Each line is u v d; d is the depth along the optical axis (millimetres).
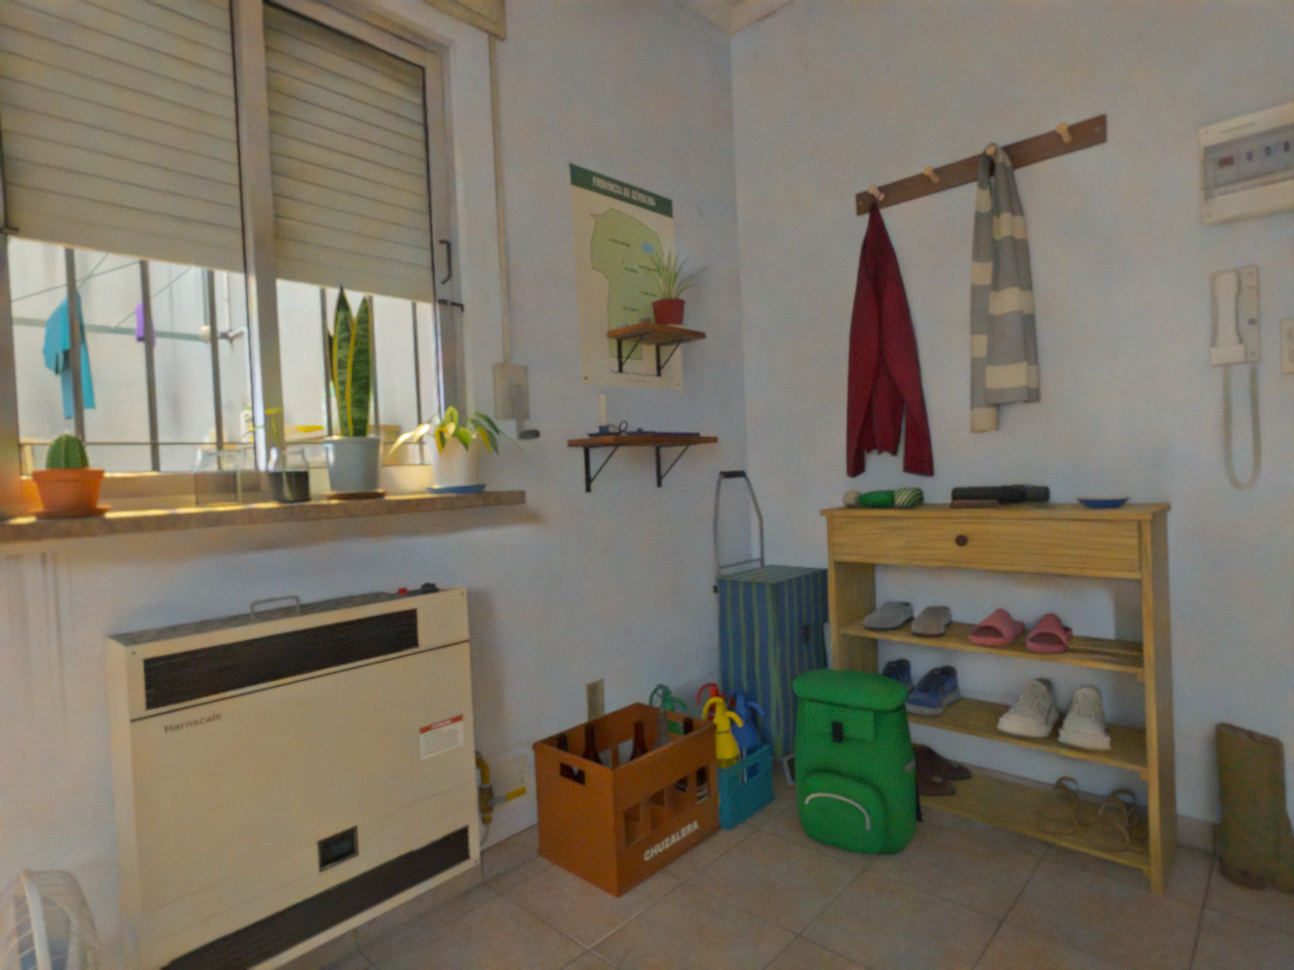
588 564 1997
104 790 1187
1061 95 1852
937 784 1929
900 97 2140
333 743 1305
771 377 2495
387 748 1381
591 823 1673
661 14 2275
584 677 1978
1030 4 1892
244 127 1407
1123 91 1760
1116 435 1802
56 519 1042
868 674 1849
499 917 1578
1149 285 1742
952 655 2108
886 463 2221
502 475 1789
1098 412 1827
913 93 2113
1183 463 1711
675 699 2101
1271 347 1594
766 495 2530
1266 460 1608
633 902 1611
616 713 2026
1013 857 1724
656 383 2217
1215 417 1666
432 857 1455
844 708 1757
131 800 1090
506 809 1778
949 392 2080
